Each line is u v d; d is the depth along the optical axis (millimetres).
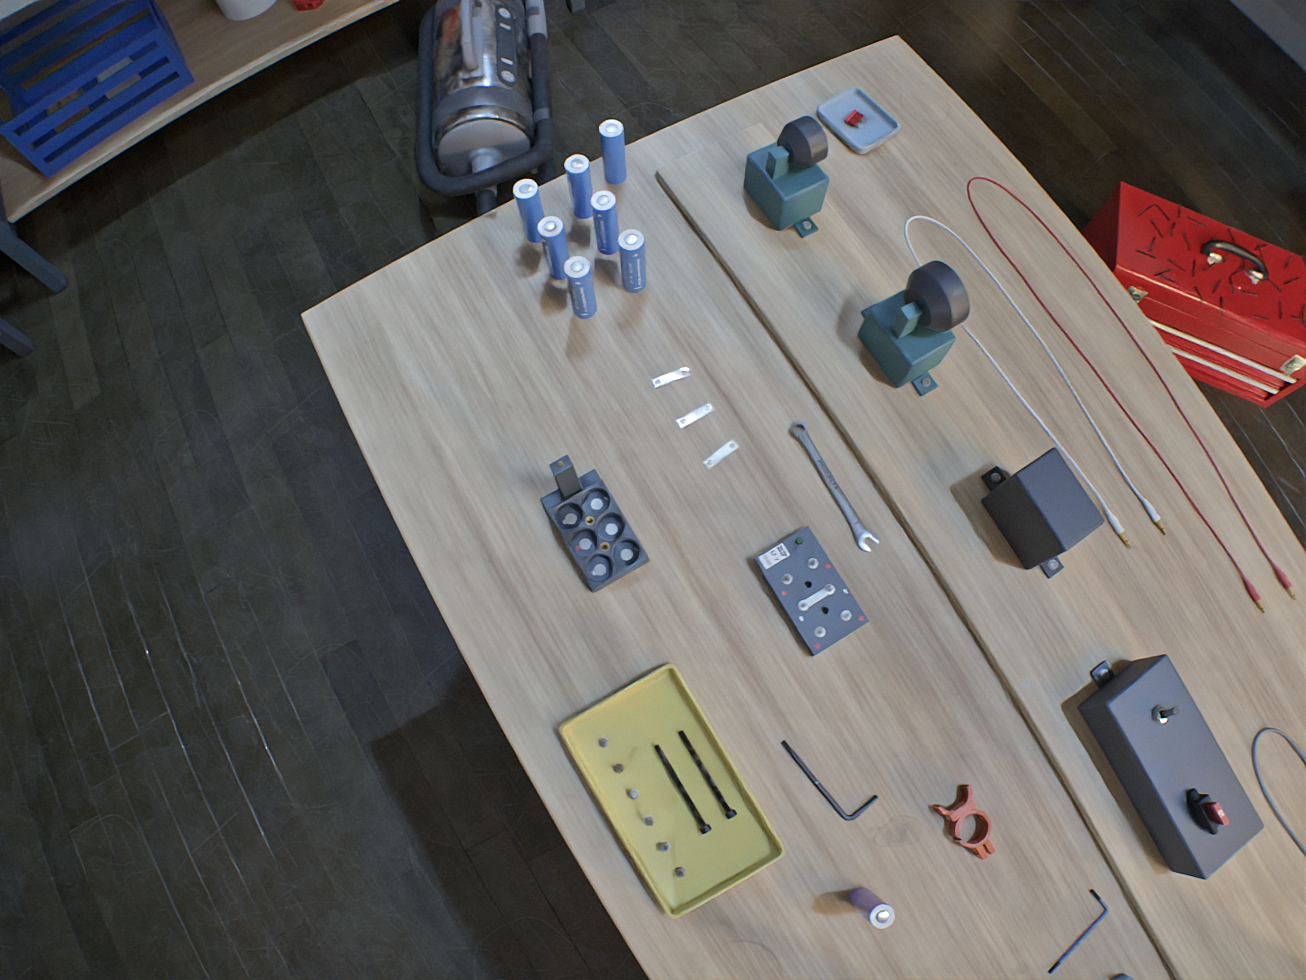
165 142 1751
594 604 635
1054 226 723
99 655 1390
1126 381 675
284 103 1758
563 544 649
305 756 1333
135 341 1584
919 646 617
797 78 780
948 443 651
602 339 699
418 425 682
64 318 1614
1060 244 716
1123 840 552
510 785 1314
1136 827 554
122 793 1313
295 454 1494
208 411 1528
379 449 677
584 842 583
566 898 1257
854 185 739
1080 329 691
